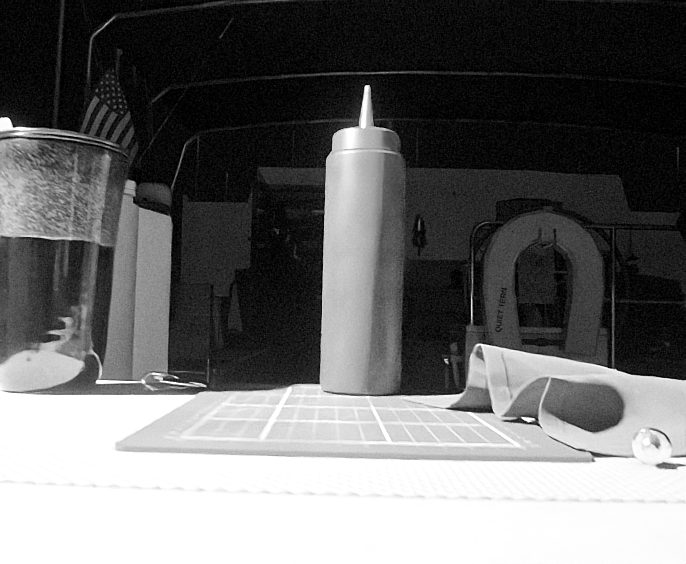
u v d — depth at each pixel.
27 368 0.386
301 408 0.347
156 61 3.425
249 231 5.789
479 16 3.081
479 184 5.774
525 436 0.276
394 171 0.424
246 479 0.201
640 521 0.173
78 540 0.157
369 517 0.173
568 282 2.736
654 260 5.704
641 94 3.978
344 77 3.891
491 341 2.664
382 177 0.419
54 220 0.389
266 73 3.782
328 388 0.419
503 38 3.299
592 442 0.271
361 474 0.212
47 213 0.387
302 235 9.813
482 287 2.695
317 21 3.125
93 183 0.401
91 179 0.400
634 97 4.031
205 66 3.579
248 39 3.272
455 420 0.317
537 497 0.188
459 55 3.541
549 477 0.213
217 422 0.294
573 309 2.665
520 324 3.945
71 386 0.399
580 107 4.281
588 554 0.155
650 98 4.021
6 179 0.388
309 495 0.189
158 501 0.180
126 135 2.765
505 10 3.021
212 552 0.153
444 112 4.541
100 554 0.151
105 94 2.760
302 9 3.012
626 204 5.738
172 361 3.144
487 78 3.887
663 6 2.917
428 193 5.778
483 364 0.350
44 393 0.394
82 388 0.407
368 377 0.409
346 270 0.416
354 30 3.226
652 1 2.849
